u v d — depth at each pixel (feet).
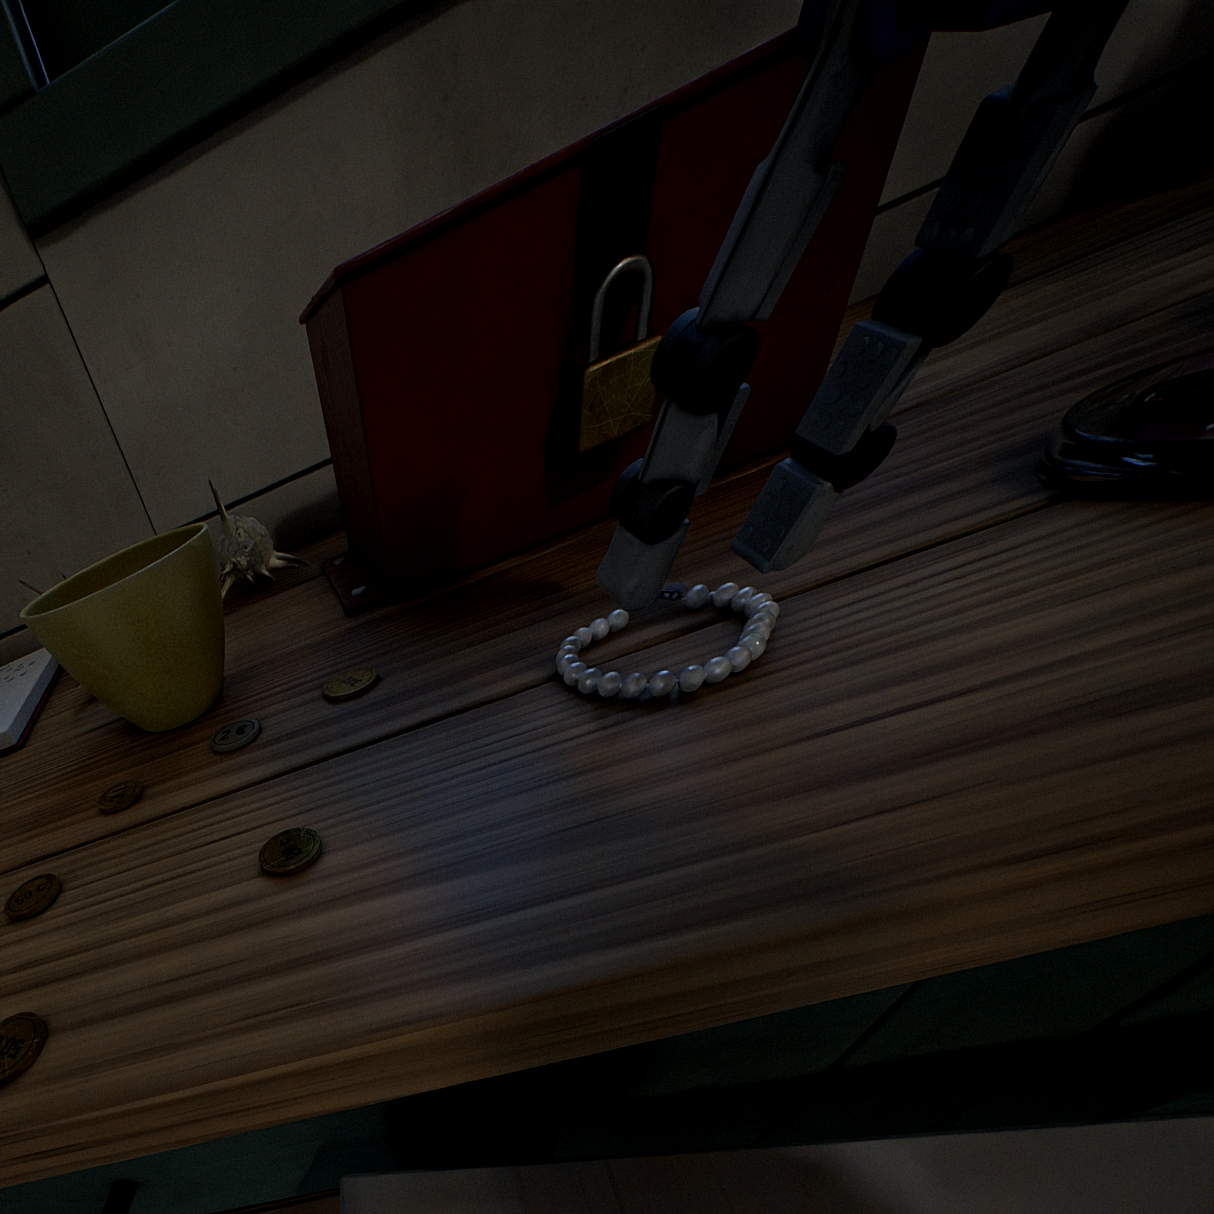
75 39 1.100
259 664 1.000
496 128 1.109
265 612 1.214
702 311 0.356
